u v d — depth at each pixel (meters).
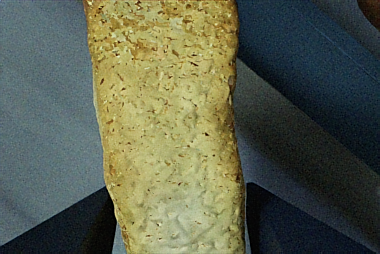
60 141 0.335
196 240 0.228
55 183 0.346
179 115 0.215
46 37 0.311
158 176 0.218
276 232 0.224
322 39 0.422
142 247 0.227
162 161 0.217
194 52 0.212
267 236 0.231
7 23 0.312
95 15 0.211
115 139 0.214
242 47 0.387
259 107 0.326
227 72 0.215
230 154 0.221
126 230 0.225
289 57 0.402
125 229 0.225
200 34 0.213
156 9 0.212
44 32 0.310
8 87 0.326
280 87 0.389
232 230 0.230
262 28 0.400
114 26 0.210
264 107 0.328
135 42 0.211
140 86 0.212
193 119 0.216
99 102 0.213
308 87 0.399
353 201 0.332
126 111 0.212
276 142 0.323
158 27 0.212
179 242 0.228
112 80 0.211
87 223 0.228
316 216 0.328
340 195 0.329
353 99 0.414
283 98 0.336
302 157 0.327
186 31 0.212
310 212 0.328
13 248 0.213
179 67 0.212
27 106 0.329
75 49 0.311
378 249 0.331
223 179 0.222
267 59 0.392
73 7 0.302
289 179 0.322
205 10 0.213
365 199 0.336
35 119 0.332
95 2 0.212
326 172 0.331
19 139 0.338
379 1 0.849
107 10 0.211
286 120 0.332
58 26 0.308
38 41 0.313
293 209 0.238
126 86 0.211
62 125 0.330
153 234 0.226
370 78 0.429
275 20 0.408
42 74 0.320
